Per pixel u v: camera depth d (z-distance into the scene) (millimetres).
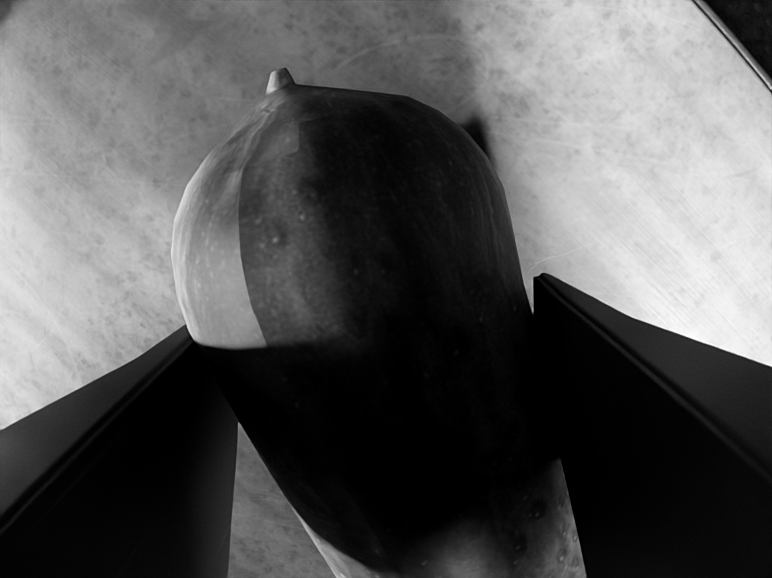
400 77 108
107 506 55
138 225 124
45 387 144
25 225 126
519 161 113
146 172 119
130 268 128
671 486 54
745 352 125
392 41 106
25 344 139
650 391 58
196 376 82
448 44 105
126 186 120
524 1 101
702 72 103
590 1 100
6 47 110
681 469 52
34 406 147
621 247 118
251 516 155
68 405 62
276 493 150
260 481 149
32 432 55
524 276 122
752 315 121
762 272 117
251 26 106
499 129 111
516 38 104
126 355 137
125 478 59
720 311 122
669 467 54
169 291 129
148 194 121
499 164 113
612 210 115
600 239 118
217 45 108
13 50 110
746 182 110
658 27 101
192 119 114
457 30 104
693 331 124
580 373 80
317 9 105
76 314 134
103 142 117
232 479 92
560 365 89
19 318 136
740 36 875
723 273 118
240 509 154
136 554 59
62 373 141
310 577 163
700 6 99
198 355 84
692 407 51
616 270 120
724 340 124
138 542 60
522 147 112
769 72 891
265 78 110
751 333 123
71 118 115
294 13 105
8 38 109
